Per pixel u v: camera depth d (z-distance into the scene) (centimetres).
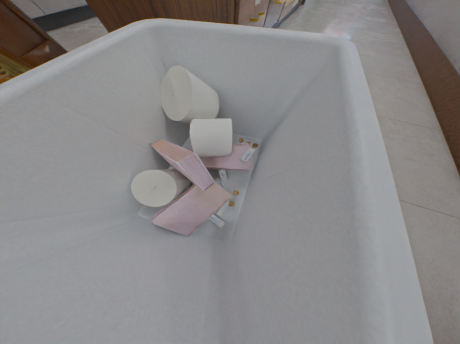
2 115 10.0
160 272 16.0
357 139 7.7
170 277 15.6
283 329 7.2
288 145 18.3
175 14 43.6
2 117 10.0
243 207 31.3
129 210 29.7
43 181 13.9
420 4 97.0
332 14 123.4
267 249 12.4
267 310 9.0
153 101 24.3
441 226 32.7
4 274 11.0
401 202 35.6
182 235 28.3
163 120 29.1
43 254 14.1
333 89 12.4
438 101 54.8
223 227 32.2
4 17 40.1
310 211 9.0
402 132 48.3
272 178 19.6
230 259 22.4
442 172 40.2
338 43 14.8
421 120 51.6
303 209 9.8
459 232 32.0
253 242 16.4
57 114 12.9
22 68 42.4
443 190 37.4
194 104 21.6
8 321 8.3
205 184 23.8
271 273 10.3
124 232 23.2
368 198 6.0
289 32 15.7
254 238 16.7
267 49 17.9
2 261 12.1
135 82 19.5
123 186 25.2
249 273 14.1
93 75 14.4
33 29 46.6
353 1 152.0
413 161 42.1
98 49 14.0
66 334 8.4
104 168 20.0
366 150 7.1
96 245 17.8
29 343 7.6
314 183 9.8
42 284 11.0
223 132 21.7
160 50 21.2
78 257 15.0
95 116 16.2
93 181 19.1
